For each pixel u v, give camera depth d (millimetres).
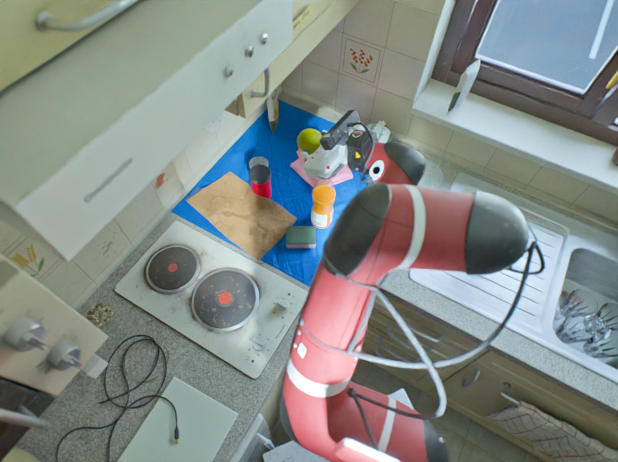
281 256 1259
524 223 481
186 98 492
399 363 518
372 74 1384
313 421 644
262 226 1304
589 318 1361
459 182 1434
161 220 1318
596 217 1353
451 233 459
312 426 647
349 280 479
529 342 1138
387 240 452
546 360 1113
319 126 1564
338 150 984
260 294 1185
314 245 1261
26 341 474
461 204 472
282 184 1409
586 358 1116
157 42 484
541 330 1155
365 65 1371
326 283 510
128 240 1223
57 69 453
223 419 1004
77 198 413
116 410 1016
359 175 1440
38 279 983
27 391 560
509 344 1133
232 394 1044
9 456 854
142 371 1067
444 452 661
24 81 441
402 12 1173
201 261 1236
